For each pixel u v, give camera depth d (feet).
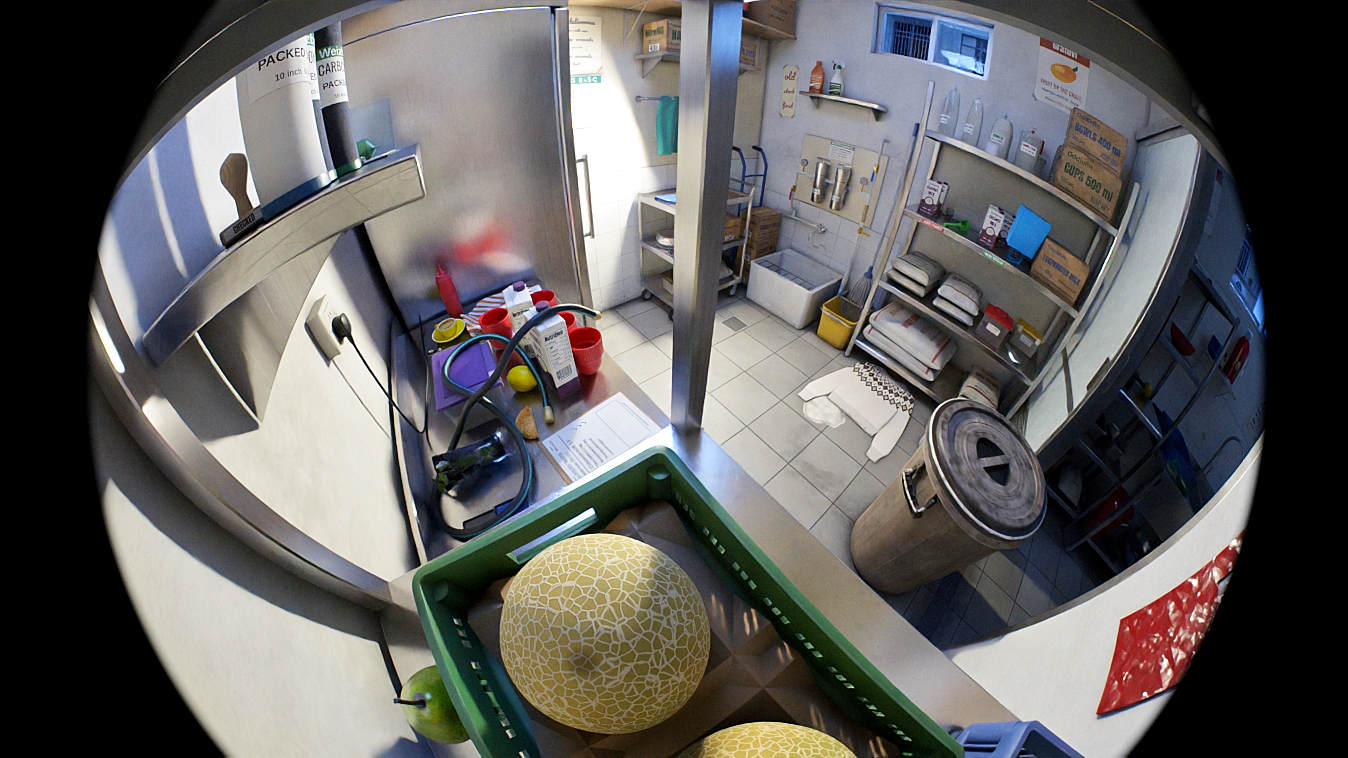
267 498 0.490
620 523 0.971
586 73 4.617
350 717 0.298
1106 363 1.937
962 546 2.275
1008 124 2.813
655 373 6.712
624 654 0.449
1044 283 3.376
